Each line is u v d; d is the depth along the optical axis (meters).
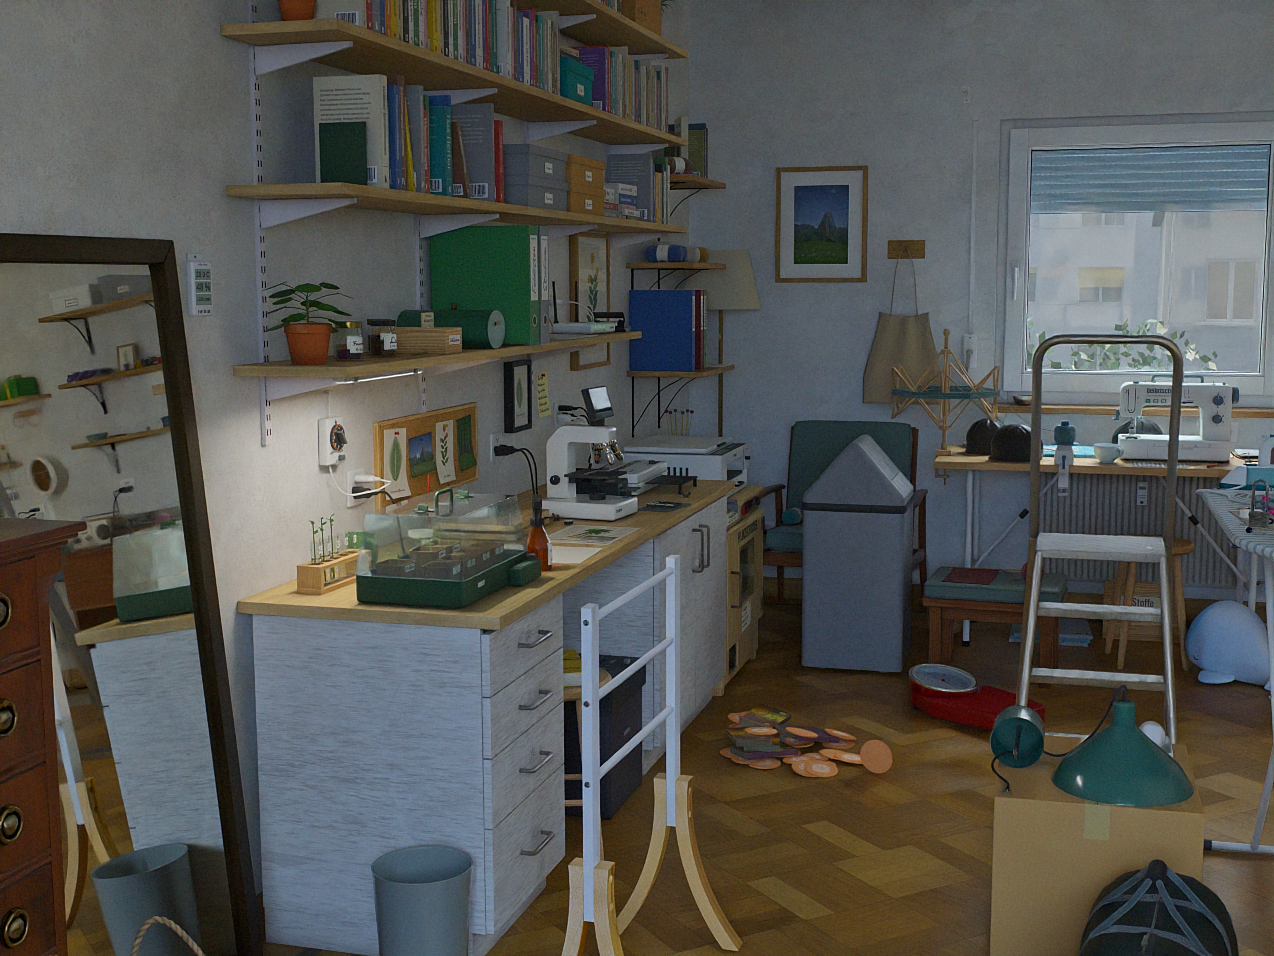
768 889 3.602
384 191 3.234
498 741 3.154
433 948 2.987
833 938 3.333
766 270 6.759
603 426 4.309
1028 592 3.950
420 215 4.030
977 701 4.972
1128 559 3.648
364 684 3.177
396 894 2.968
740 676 5.535
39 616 1.951
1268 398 6.266
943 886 3.616
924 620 6.431
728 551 5.198
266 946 3.304
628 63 4.995
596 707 2.762
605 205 4.901
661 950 3.277
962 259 6.517
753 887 3.614
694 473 5.325
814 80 6.598
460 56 3.653
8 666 1.895
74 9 2.658
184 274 3.009
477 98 4.162
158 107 2.907
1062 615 3.935
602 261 5.549
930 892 3.581
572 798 4.088
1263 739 4.757
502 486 4.713
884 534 5.477
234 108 3.166
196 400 3.064
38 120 2.576
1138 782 3.016
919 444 6.664
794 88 6.626
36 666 1.948
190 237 3.025
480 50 3.775
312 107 3.484
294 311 3.434
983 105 6.415
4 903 1.904
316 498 3.561
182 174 2.991
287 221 3.239
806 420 6.615
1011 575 5.567
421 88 3.426
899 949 3.277
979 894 3.569
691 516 4.678
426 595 3.145
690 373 5.883
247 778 3.302
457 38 3.633
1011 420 6.542
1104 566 6.384
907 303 6.604
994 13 6.358
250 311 3.252
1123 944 2.543
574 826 4.022
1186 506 6.263
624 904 3.519
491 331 3.843
